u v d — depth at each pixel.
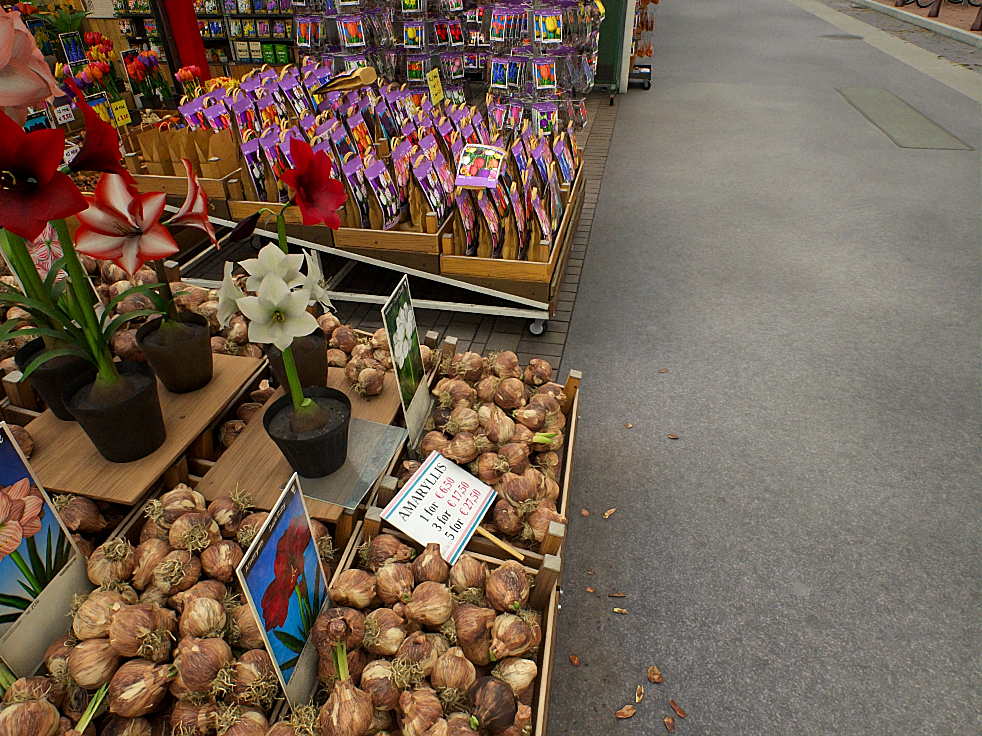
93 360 1.356
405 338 1.759
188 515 1.319
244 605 1.254
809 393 2.574
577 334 2.986
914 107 6.583
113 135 1.109
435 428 1.856
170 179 2.895
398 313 1.700
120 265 1.368
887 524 2.003
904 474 2.184
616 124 6.233
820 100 6.931
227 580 1.310
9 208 1.053
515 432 1.790
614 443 2.345
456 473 1.701
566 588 1.830
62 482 1.396
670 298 3.262
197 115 3.095
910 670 1.609
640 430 2.403
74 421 1.576
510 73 4.757
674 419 2.454
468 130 3.417
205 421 1.568
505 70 4.628
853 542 1.947
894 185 4.617
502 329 3.038
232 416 1.823
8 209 1.053
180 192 2.923
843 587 1.815
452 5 5.416
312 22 4.935
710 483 2.166
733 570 1.870
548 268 2.731
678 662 1.639
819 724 1.504
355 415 1.753
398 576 1.350
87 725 1.091
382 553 1.437
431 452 1.759
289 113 3.488
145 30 7.911
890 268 3.500
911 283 3.349
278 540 1.059
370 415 1.750
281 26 7.477
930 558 1.893
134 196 1.333
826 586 1.819
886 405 2.501
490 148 2.861
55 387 1.502
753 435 2.367
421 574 1.393
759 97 7.111
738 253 3.699
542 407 1.818
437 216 2.813
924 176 4.770
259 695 1.113
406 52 6.000
